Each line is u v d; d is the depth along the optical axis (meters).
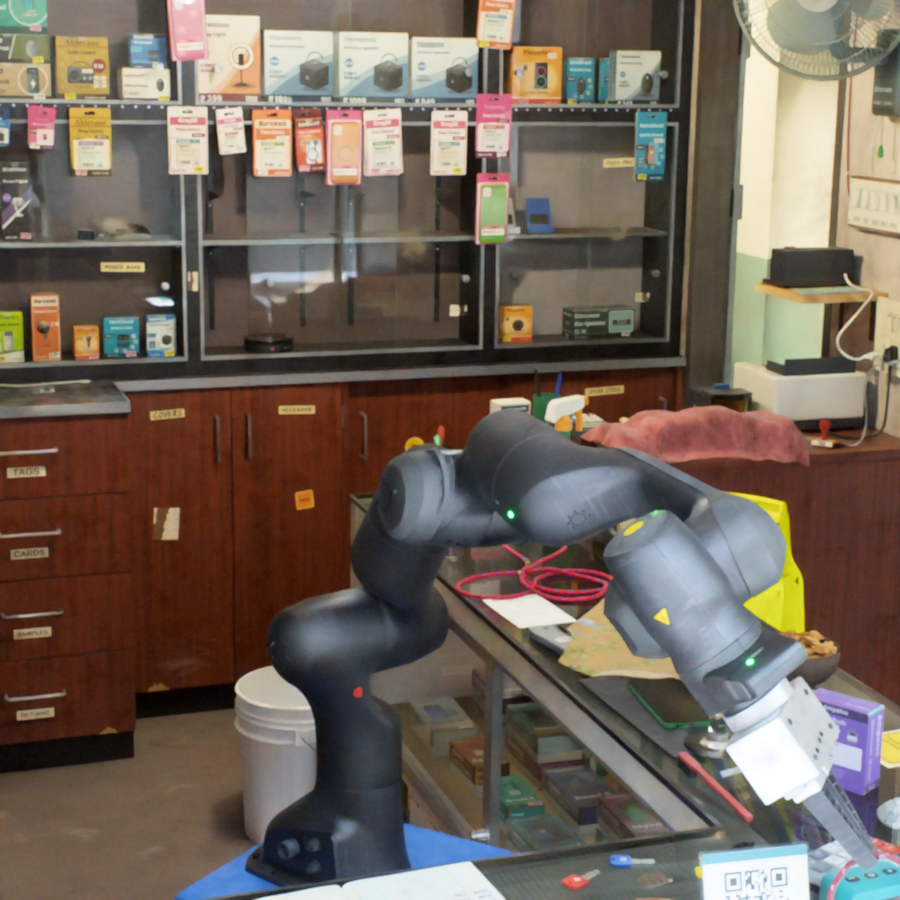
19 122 4.504
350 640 2.210
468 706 3.757
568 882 1.969
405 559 2.135
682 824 2.230
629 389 5.210
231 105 4.666
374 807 2.286
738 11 3.960
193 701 5.008
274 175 4.720
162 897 3.944
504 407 4.089
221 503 4.857
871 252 4.243
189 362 4.775
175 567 4.855
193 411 4.777
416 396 5.017
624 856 2.033
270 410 4.846
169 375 4.766
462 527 1.992
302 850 2.322
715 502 1.708
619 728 2.421
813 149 6.751
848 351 4.365
